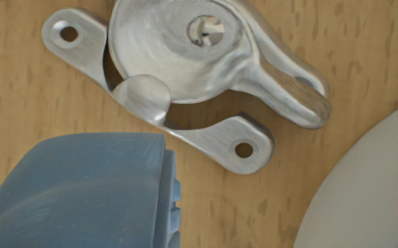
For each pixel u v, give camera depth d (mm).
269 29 207
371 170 167
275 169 216
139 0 200
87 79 219
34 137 223
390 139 179
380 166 163
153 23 203
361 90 211
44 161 98
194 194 220
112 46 200
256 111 215
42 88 221
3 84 222
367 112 212
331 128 213
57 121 221
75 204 81
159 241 79
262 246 219
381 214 132
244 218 219
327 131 213
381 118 211
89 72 210
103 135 101
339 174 196
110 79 218
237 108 215
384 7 208
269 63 202
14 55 220
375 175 160
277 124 215
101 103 219
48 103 221
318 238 168
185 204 220
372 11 208
